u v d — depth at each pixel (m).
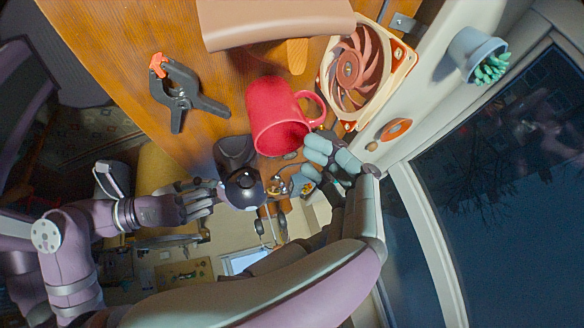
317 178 0.145
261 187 0.275
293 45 0.074
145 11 0.083
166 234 0.903
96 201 0.165
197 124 0.245
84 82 0.370
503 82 0.165
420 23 0.164
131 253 1.560
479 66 0.123
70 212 0.113
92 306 0.102
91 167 1.007
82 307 0.089
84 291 0.100
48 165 0.671
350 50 0.155
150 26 0.097
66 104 0.376
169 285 1.587
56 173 0.788
